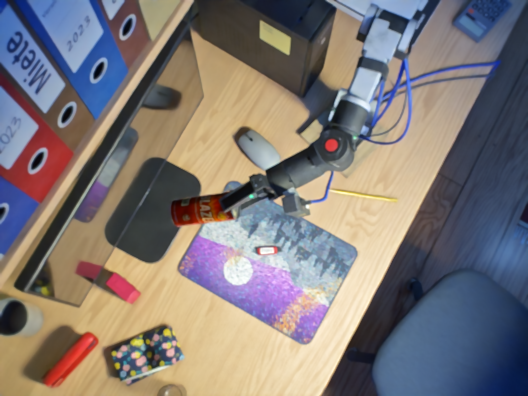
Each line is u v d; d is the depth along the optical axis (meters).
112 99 0.831
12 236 0.774
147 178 1.325
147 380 1.401
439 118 1.560
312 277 1.459
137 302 1.441
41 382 1.396
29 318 1.338
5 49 0.573
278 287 1.452
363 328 2.164
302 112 1.558
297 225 1.487
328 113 1.541
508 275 2.216
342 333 1.432
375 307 2.182
